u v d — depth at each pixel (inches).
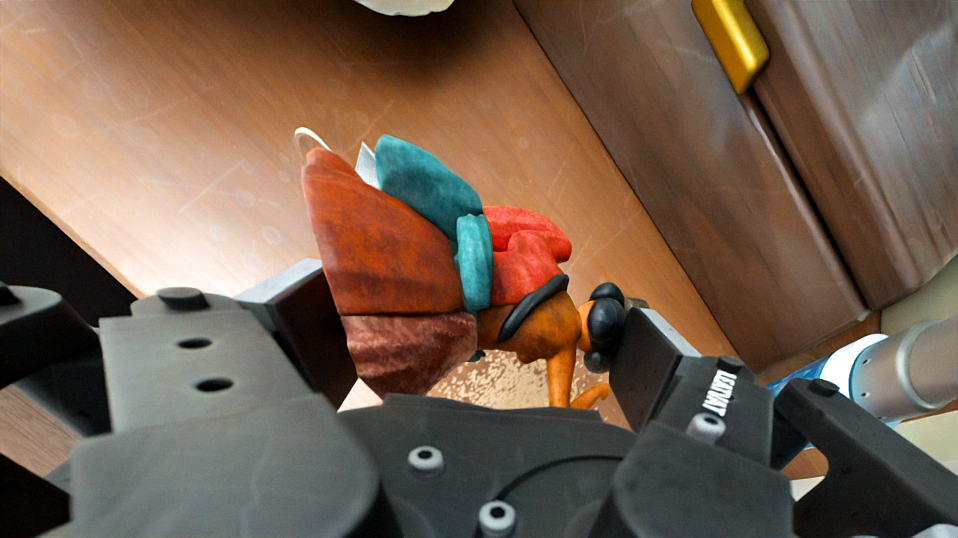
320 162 2.27
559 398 3.68
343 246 2.18
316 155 2.27
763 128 3.95
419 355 2.72
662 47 4.08
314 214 2.09
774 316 5.27
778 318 5.25
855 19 3.36
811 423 2.07
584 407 3.89
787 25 3.30
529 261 3.09
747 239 4.82
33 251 11.74
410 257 2.44
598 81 4.85
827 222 4.07
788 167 4.03
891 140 3.57
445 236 2.71
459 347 3.01
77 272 12.90
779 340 5.47
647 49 4.20
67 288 13.01
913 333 3.14
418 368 2.75
